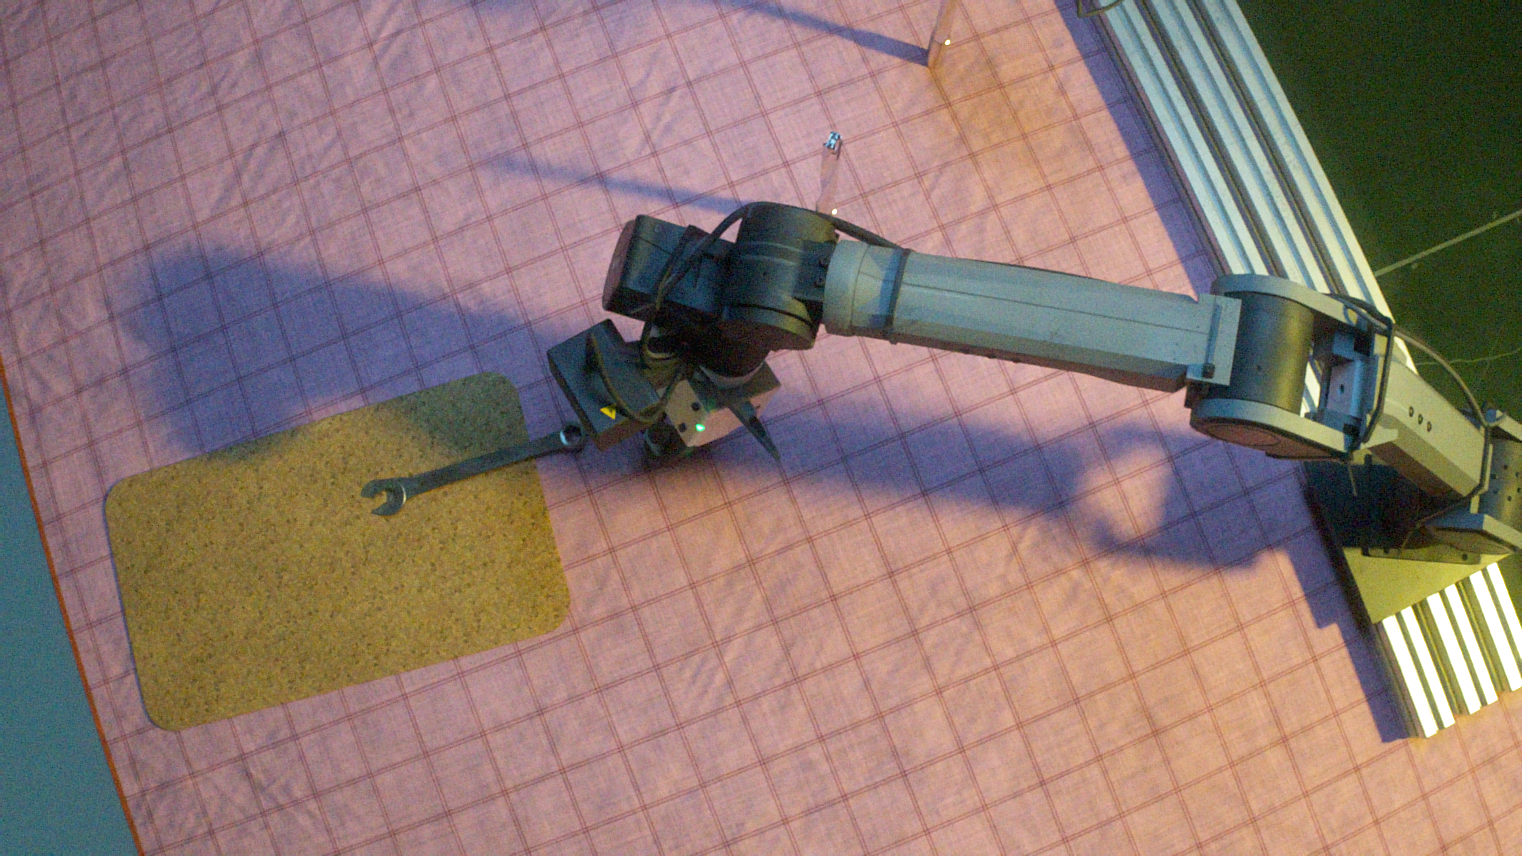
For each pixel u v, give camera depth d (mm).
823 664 998
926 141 1068
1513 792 968
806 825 977
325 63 1090
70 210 1071
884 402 1032
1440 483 773
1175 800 975
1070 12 1087
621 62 1084
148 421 1038
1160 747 982
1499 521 820
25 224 1070
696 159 1068
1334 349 711
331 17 1097
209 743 992
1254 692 988
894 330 736
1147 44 1049
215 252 1062
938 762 984
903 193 1061
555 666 1000
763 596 1007
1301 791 974
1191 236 1052
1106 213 1056
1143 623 999
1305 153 1032
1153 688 990
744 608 1006
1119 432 1025
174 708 995
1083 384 1032
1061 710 989
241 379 1043
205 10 1102
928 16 1088
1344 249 1023
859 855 972
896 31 1086
